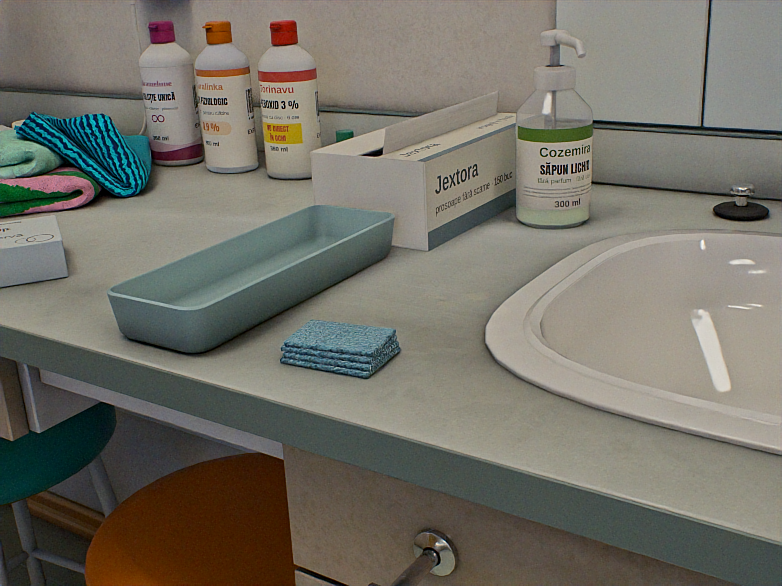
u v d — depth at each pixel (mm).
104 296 710
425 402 519
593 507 432
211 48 1055
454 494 477
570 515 441
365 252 727
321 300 679
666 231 782
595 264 709
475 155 818
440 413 506
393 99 1081
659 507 415
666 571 448
